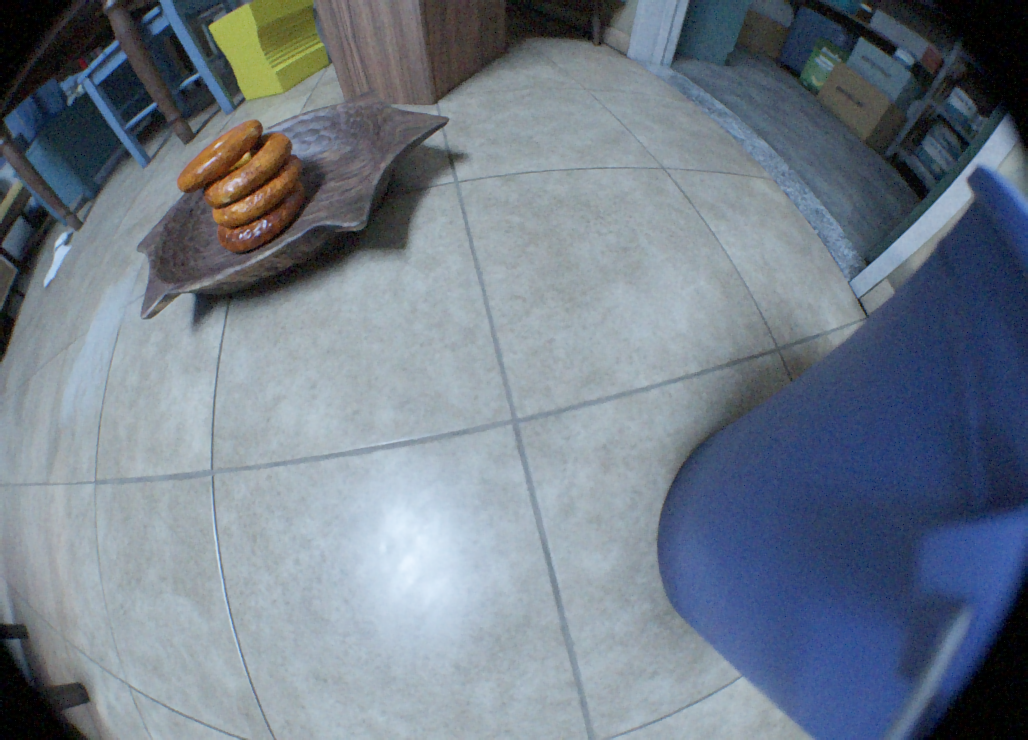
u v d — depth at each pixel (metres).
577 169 0.376
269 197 0.280
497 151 0.388
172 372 0.269
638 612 0.192
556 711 0.160
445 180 0.363
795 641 0.054
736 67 0.782
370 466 0.238
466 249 0.317
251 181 0.256
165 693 0.115
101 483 0.210
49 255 0.501
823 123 0.662
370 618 0.192
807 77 0.886
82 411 0.244
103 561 0.168
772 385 0.260
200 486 0.223
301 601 0.193
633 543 0.214
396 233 0.329
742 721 0.130
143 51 0.233
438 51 0.386
